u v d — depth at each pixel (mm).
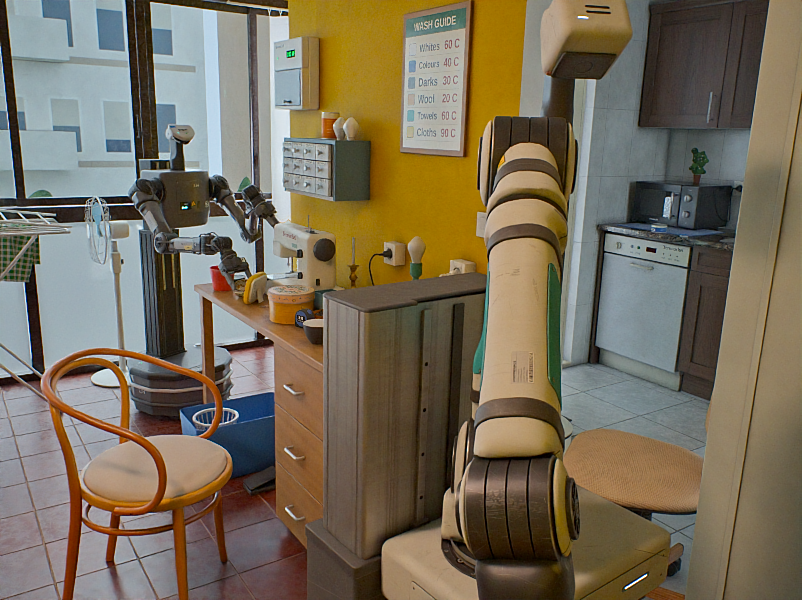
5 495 2752
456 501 481
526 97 2072
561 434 506
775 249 1002
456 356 887
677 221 4157
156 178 3262
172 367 2279
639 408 3817
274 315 2487
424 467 888
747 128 3787
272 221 3191
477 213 2267
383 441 843
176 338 3676
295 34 3232
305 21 3136
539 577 450
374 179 2790
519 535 449
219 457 2141
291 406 2327
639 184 4349
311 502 2273
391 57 2598
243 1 4182
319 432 2164
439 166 2423
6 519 2588
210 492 2011
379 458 845
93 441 3235
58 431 1884
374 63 2699
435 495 920
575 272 4357
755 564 1084
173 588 2228
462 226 2352
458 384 900
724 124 3872
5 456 3069
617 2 827
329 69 3000
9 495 2753
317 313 2463
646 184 4307
